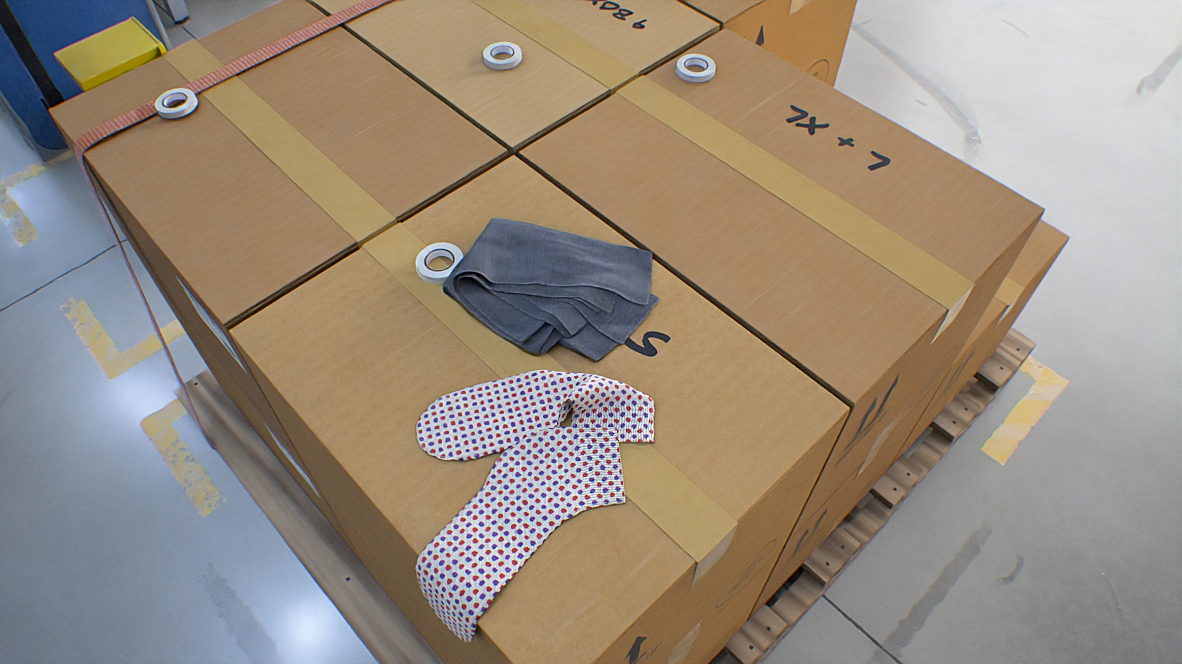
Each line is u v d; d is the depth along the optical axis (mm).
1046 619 1332
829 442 747
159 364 1641
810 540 1148
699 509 666
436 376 744
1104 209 1905
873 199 879
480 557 637
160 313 1720
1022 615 1337
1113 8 2427
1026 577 1376
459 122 955
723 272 817
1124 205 1914
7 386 1609
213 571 1385
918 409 1134
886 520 1378
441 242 842
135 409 1578
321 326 778
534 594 625
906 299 797
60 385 1611
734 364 751
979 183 895
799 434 708
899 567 1389
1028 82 2196
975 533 1425
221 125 955
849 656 1301
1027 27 2355
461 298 776
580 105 973
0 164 2007
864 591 1365
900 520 1441
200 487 1479
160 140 940
